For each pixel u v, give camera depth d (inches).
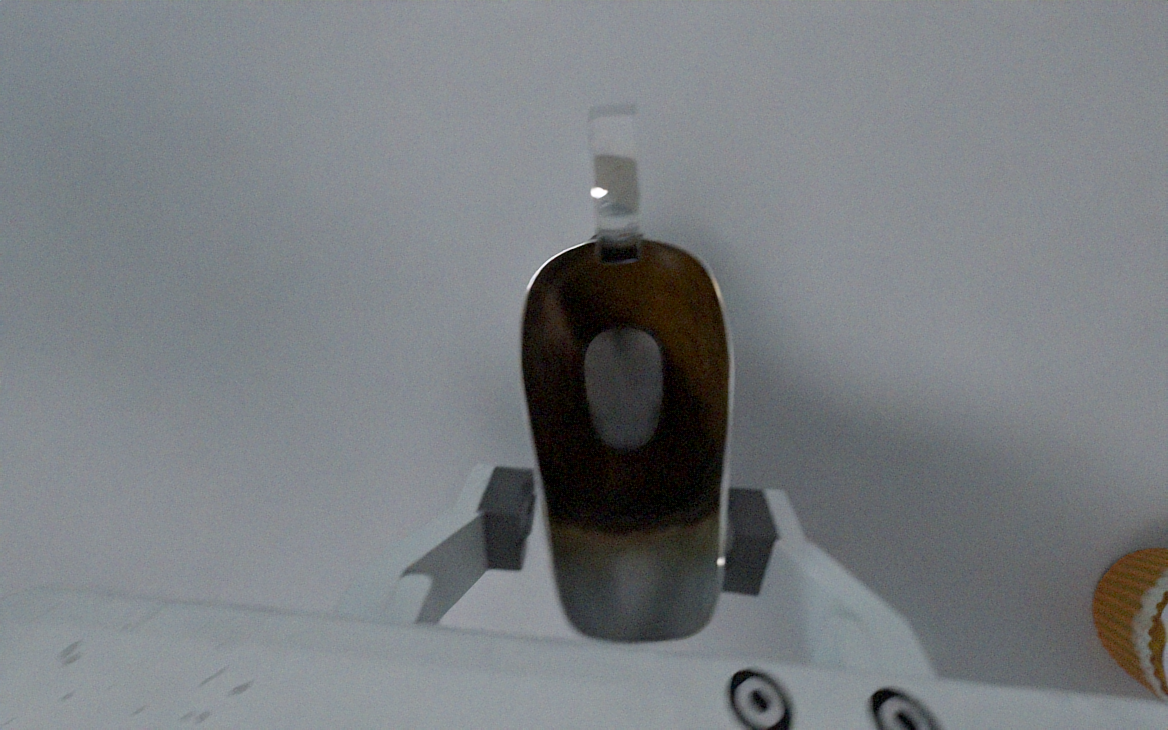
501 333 8.80
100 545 8.90
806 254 8.58
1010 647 7.74
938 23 8.84
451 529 3.72
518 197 9.04
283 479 8.80
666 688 2.43
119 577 8.82
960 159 8.57
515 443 8.59
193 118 9.66
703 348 6.92
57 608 2.68
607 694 2.39
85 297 9.42
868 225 8.56
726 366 5.22
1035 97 8.59
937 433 8.13
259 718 2.23
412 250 9.07
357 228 9.19
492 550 4.12
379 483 8.68
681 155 8.91
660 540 4.50
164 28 9.91
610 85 9.14
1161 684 6.62
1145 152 8.37
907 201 8.55
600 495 7.14
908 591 7.92
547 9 9.38
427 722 2.25
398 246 9.10
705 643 8.05
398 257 9.08
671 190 8.86
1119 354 8.07
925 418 8.17
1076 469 7.93
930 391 8.21
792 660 7.93
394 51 9.51
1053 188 8.41
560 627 8.22
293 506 8.74
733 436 8.35
